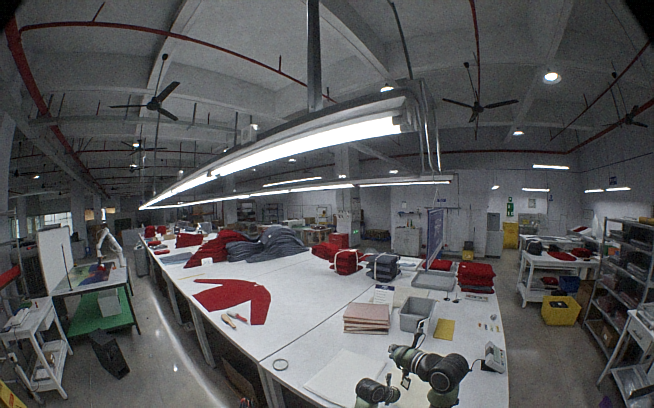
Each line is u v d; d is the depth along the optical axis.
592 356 0.708
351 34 2.128
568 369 0.835
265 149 0.878
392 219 6.916
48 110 1.052
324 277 2.321
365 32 2.400
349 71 3.587
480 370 0.705
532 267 2.236
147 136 4.639
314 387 0.778
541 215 5.277
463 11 1.667
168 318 2.669
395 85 3.508
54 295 1.060
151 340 2.018
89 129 2.995
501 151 5.948
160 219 16.183
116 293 2.153
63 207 8.607
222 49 2.022
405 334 1.162
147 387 1.237
